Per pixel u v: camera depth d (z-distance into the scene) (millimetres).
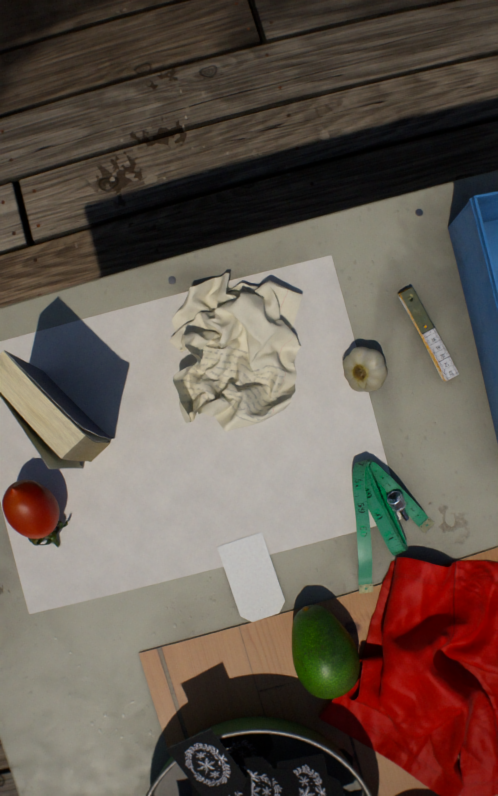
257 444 1057
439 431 1061
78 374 1061
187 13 1998
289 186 1965
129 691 1030
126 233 1951
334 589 1044
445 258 1079
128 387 1060
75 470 1051
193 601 1040
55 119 1972
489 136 1981
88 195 1958
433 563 1047
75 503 1048
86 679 1031
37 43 1989
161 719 1025
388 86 1988
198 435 1057
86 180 1961
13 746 1022
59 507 1047
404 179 1970
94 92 1979
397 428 1061
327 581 1044
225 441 1057
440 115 1984
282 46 1993
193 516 1049
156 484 1051
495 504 1054
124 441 1055
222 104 1979
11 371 882
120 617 1038
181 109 1977
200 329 1059
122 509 1048
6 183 1981
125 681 1031
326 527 1049
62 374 1061
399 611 1012
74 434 877
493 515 1053
